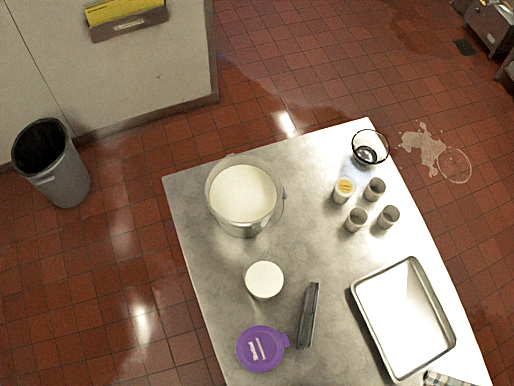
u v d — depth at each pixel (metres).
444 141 2.484
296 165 1.382
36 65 1.723
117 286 2.035
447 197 2.306
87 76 1.939
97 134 2.376
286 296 1.190
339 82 2.660
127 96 2.198
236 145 2.419
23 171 1.874
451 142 2.483
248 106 2.547
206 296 1.185
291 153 1.402
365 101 2.596
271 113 2.527
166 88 2.267
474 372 1.075
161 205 2.242
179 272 2.082
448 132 2.518
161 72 2.136
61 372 1.813
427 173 2.374
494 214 2.262
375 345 1.126
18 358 1.822
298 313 1.168
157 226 2.188
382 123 2.523
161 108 2.407
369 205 1.324
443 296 1.190
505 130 2.558
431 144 2.469
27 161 1.983
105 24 1.642
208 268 1.222
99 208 2.224
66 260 2.083
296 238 1.270
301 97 2.590
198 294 1.187
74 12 1.561
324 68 2.711
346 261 1.240
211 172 1.146
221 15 2.935
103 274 2.060
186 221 1.286
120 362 1.862
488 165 2.418
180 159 2.371
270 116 2.517
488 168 2.408
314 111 2.544
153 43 1.927
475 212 2.266
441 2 3.183
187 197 1.322
